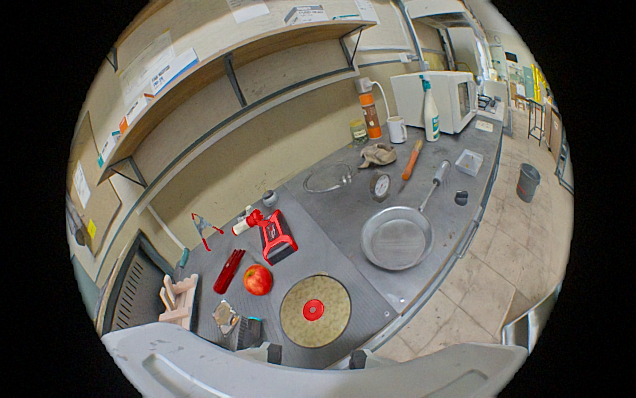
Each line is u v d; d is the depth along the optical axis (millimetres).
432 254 264
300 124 681
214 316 313
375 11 538
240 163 625
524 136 1189
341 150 779
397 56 739
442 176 369
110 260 328
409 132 686
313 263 362
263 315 295
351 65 650
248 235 536
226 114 522
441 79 415
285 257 396
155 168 434
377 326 214
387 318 218
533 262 395
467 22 339
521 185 748
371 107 659
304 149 736
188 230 598
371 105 655
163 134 410
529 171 671
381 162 532
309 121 694
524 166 723
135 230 433
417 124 670
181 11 172
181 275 501
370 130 734
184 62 254
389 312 224
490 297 556
